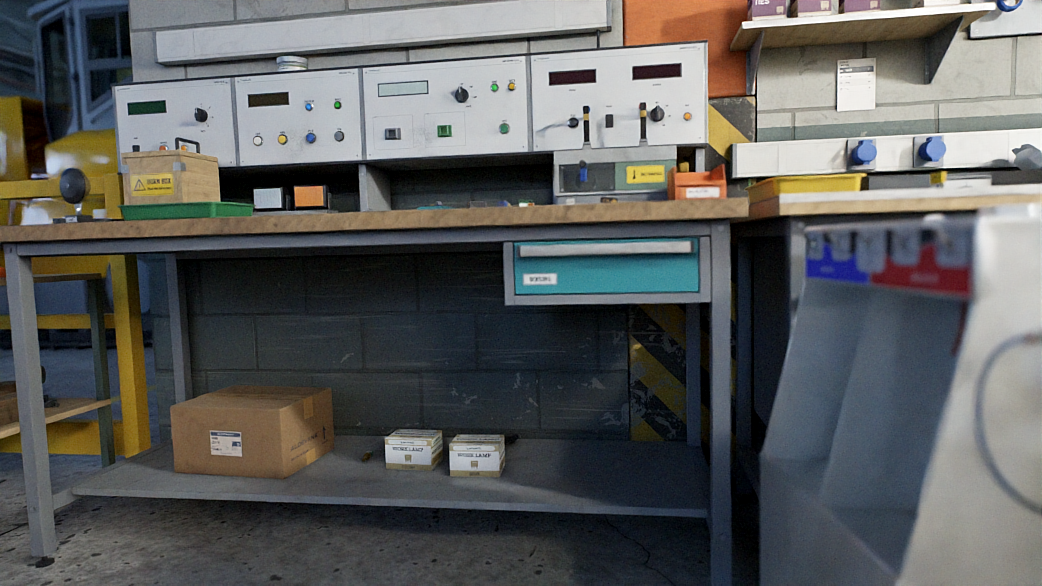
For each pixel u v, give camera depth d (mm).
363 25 2094
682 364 2077
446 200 2152
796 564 1030
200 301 2319
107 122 6039
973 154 1854
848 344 1168
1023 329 715
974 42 1875
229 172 2063
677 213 1361
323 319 2253
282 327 2279
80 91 6056
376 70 1891
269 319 2284
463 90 1845
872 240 926
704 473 1779
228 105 1970
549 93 1820
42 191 2299
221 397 1981
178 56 2202
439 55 2116
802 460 1179
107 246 1616
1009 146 1838
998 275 711
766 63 1966
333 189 2209
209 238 1572
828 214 1308
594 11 1982
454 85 1860
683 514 1551
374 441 2160
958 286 741
